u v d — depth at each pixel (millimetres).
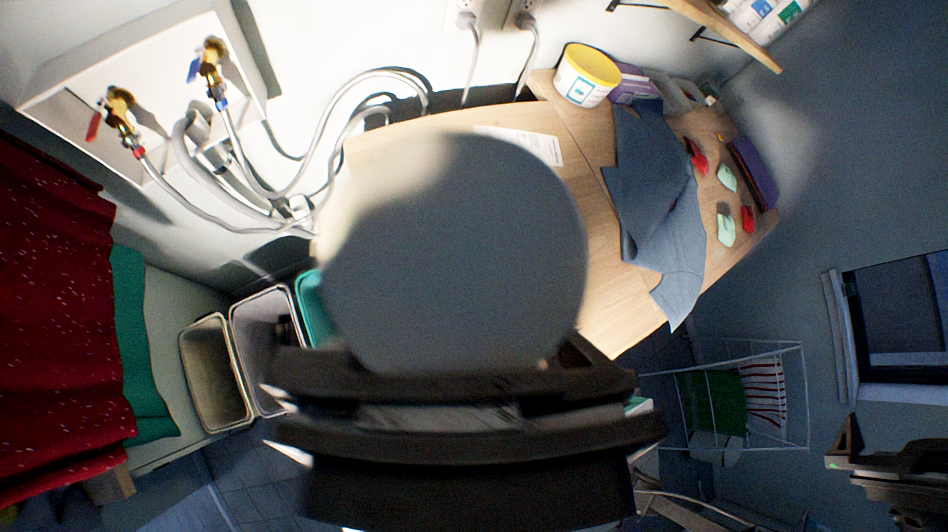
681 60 656
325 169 710
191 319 717
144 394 329
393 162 78
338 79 445
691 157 681
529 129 567
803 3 207
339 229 77
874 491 86
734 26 297
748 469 1194
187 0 142
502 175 78
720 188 714
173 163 298
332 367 76
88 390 159
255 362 723
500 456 58
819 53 405
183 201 351
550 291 80
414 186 80
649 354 1561
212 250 718
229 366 857
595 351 104
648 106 680
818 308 740
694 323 1593
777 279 948
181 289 694
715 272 623
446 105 676
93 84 136
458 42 473
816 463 723
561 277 79
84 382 155
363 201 78
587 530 592
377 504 52
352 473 58
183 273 705
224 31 178
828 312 690
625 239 547
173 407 482
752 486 1145
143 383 344
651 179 608
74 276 170
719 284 1334
